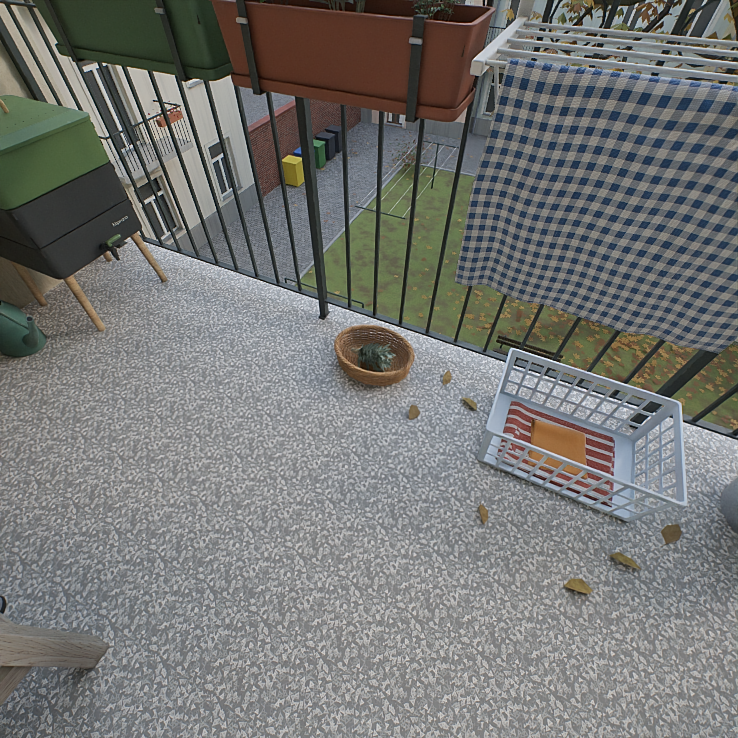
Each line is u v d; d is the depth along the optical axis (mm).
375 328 1507
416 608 985
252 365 1488
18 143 1132
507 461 1161
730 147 481
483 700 874
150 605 987
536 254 682
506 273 742
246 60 840
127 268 1866
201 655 923
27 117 1211
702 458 1251
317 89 814
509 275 741
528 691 884
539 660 920
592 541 1089
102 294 1745
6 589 1008
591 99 504
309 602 993
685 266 598
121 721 849
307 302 1717
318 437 1293
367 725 847
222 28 810
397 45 697
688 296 630
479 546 1079
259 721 850
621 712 862
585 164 557
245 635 948
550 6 712
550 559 1059
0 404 1370
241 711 860
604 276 662
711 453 1262
